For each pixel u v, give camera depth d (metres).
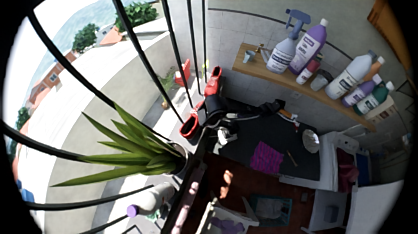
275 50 0.308
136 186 1.264
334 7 0.162
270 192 1.156
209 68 0.796
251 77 0.714
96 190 0.964
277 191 1.151
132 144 0.153
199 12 1.432
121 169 0.147
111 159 0.145
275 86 0.686
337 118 0.595
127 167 0.165
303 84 0.344
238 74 0.740
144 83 1.710
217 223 0.684
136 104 1.671
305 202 0.975
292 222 0.843
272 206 0.916
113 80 1.111
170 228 0.375
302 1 0.229
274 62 0.337
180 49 2.305
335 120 0.623
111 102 0.154
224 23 0.466
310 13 0.249
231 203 1.114
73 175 0.624
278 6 0.298
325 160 0.642
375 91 0.147
